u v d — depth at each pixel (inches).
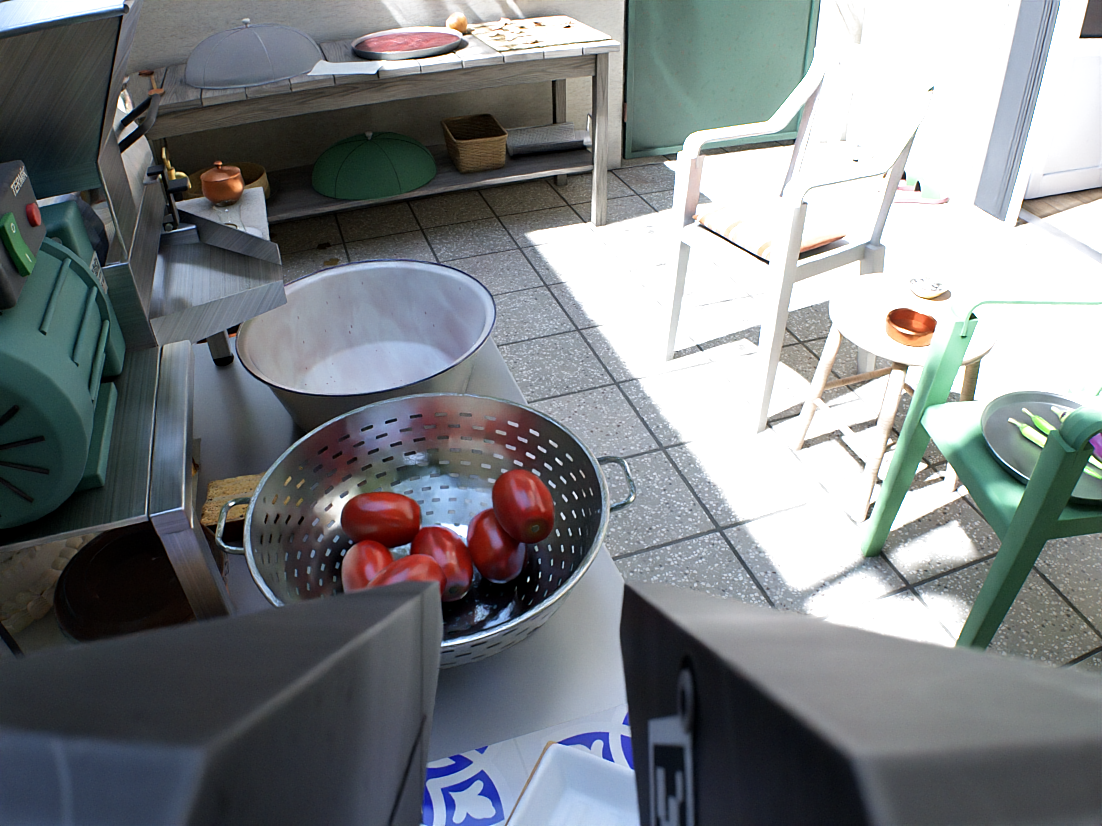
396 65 98.95
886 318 63.74
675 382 89.29
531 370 91.87
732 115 141.84
